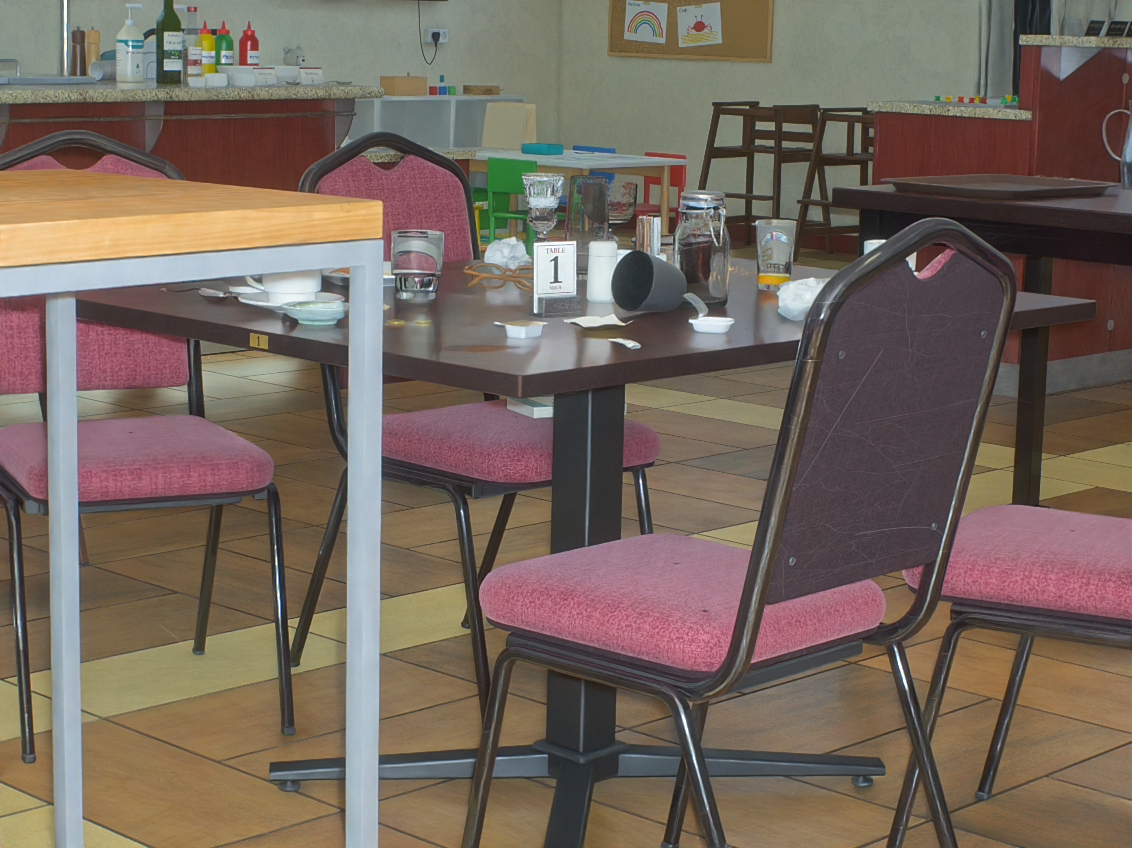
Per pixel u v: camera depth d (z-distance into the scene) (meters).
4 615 4.548
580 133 13.187
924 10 11.510
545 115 13.219
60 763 2.629
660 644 2.792
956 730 3.963
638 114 12.873
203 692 4.075
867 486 2.770
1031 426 5.722
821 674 4.284
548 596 2.918
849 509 2.760
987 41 10.700
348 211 2.185
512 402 4.146
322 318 3.112
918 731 3.039
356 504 2.255
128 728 3.869
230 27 11.578
